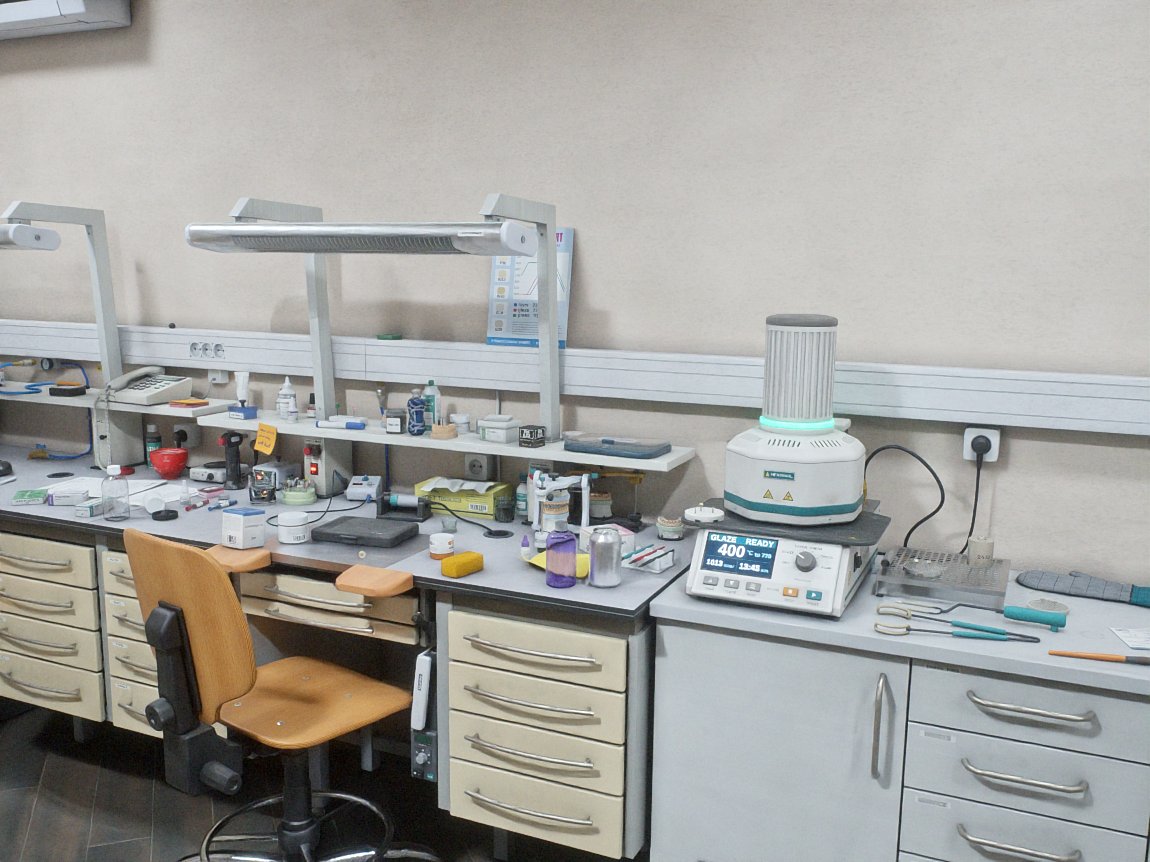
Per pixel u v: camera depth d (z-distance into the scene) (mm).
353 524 2483
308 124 2900
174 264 3178
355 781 2986
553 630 2096
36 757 3107
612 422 2651
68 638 2703
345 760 3109
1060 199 2156
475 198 2718
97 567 2660
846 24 2278
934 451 2335
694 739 2082
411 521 2624
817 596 1952
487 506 2661
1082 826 1799
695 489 2585
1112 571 2220
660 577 2195
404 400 2904
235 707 2246
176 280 3184
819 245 2372
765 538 2045
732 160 2426
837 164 2330
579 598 2055
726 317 2487
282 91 2920
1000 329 2241
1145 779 1746
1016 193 2189
